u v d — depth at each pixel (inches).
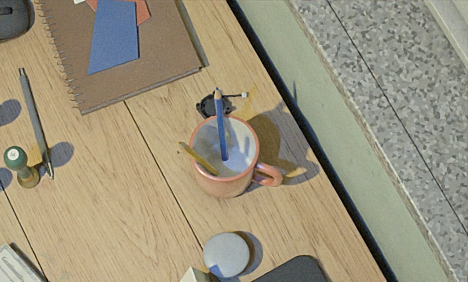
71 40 48.88
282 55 47.63
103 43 48.71
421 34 36.72
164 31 48.99
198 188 47.42
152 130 48.23
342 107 42.23
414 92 36.08
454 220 34.74
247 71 49.07
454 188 35.06
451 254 34.40
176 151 47.94
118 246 46.63
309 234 46.78
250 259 46.46
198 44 49.48
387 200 42.41
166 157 47.85
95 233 46.81
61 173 47.63
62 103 48.63
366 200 45.66
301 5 37.05
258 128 48.25
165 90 48.81
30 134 48.19
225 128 45.98
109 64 48.42
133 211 47.11
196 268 46.34
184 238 46.74
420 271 42.67
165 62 48.53
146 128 48.26
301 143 48.03
